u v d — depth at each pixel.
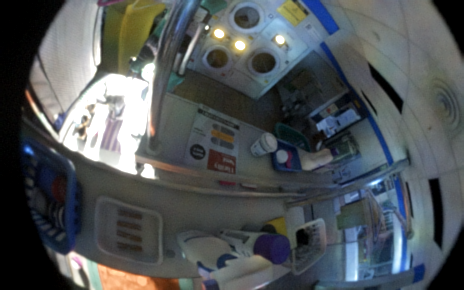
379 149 3.522
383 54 0.884
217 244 0.180
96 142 0.427
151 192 0.282
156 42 0.386
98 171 0.190
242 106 3.028
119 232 0.165
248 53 2.335
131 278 0.217
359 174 4.051
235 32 1.917
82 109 0.370
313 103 3.535
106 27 0.595
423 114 0.559
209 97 2.489
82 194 0.126
